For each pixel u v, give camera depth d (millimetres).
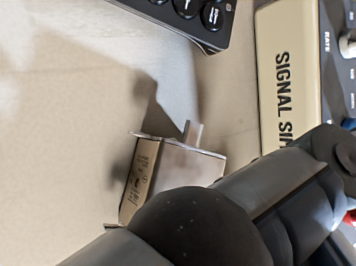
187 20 137
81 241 125
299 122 155
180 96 153
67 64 118
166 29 145
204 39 142
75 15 119
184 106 155
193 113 158
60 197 119
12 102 107
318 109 149
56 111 117
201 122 162
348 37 149
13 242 110
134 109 137
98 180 128
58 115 117
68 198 121
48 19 113
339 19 154
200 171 125
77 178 123
